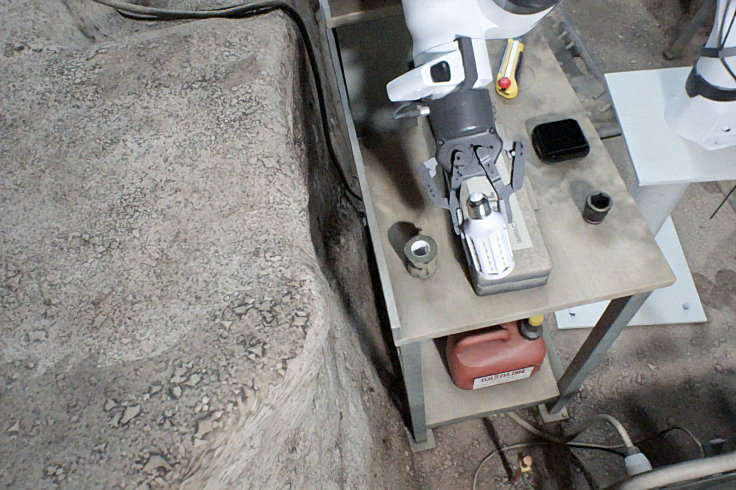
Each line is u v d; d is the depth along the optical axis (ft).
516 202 2.812
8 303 2.505
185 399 2.040
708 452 3.813
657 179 3.787
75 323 2.392
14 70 3.302
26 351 2.317
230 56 3.189
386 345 5.621
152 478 1.881
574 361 4.084
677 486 3.427
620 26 7.841
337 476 3.703
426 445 5.108
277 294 2.382
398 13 2.701
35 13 3.625
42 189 2.841
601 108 7.063
